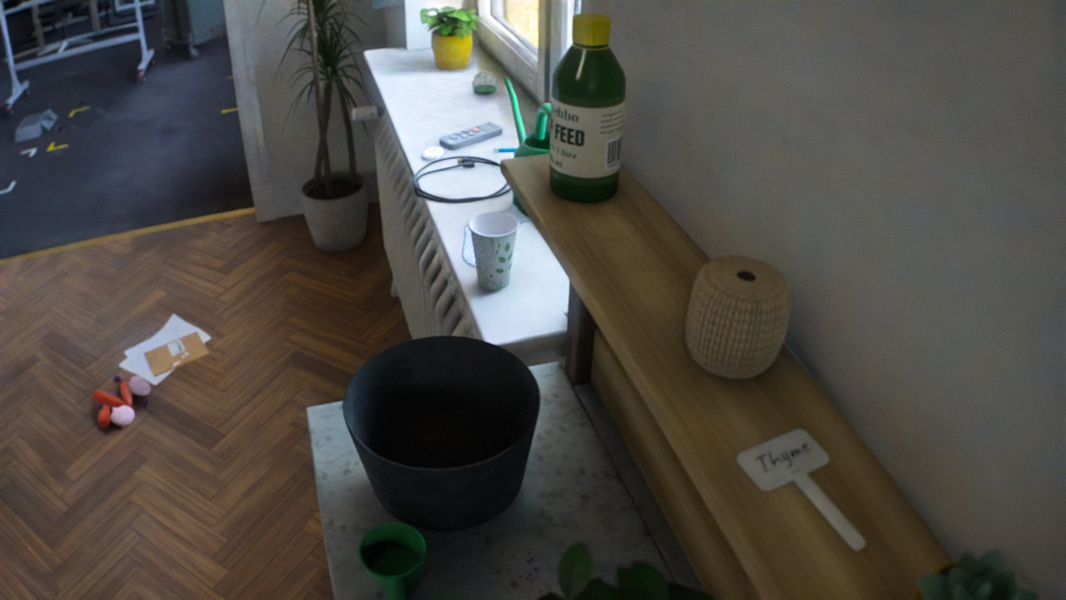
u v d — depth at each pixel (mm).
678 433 503
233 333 2506
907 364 456
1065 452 321
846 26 447
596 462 905
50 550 1728
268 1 2605
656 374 551
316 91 2518
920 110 399
